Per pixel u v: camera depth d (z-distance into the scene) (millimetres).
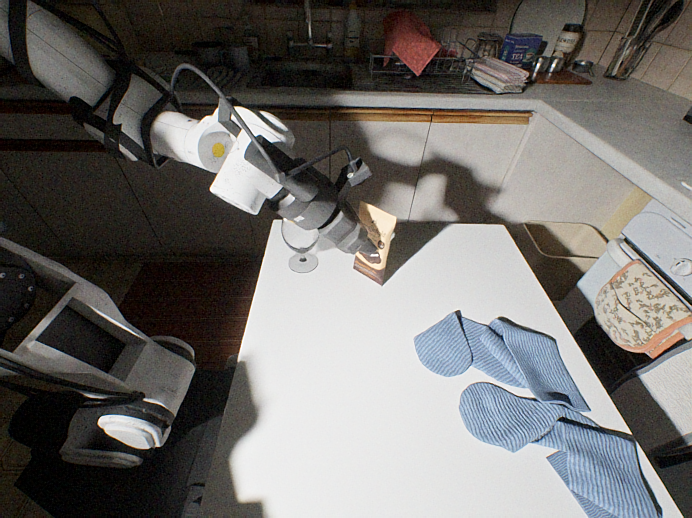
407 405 463
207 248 1731
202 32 1461
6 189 1357
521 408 457
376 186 1406
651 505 371
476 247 728
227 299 1555
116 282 1617
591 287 934
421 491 388
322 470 401
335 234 484
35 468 892
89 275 1646
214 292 1584
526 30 1472
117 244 1603
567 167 1333
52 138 1206
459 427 444
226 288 1606
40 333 474
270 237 730
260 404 458
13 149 1228
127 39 1382
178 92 1092
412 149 1285
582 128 958
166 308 1504
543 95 1189
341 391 475
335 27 1464
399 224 782
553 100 1148
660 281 743
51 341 506
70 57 423
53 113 1136
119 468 899
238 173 369
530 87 1263
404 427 441
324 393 472
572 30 1349
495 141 1272
